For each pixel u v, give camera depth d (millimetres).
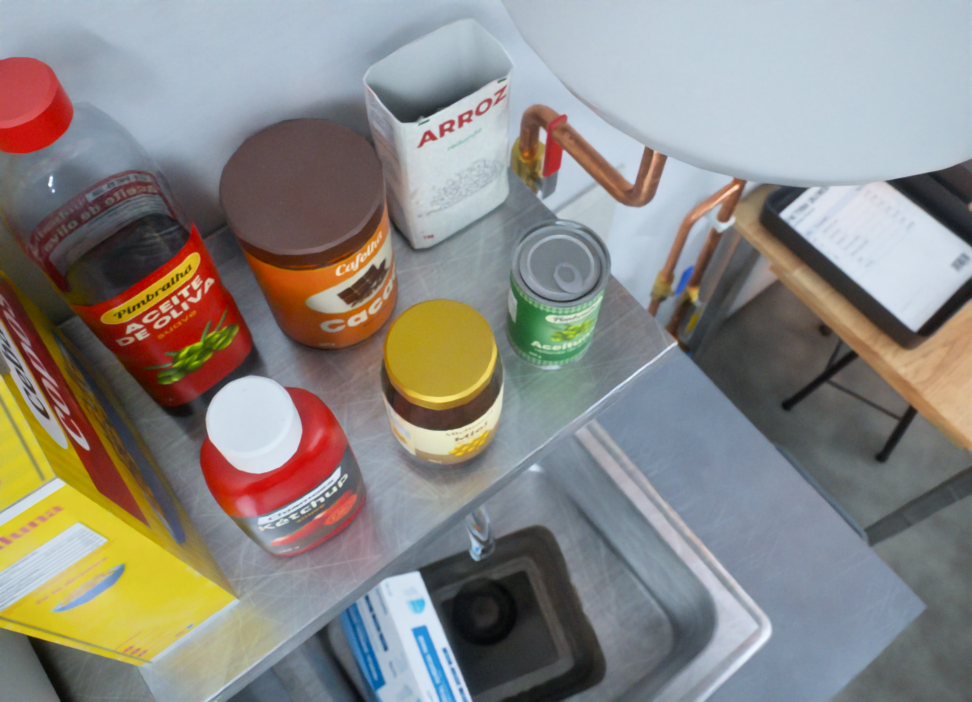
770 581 1083
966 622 1920
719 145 412
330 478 509
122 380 651
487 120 612
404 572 1253
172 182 597
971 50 342
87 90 499
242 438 437
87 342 658
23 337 439
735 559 1095
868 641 1053
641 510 1120
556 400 645
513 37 728
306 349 663
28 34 451
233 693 582
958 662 1883
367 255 569
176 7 496
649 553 1162
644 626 1221
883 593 1077
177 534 508
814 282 1442
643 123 424
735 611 1065
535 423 637
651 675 1166
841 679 1034
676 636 1202
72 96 495
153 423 636
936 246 1455
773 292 2283
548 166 756
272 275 563
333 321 615
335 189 547
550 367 654
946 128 388
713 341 2220
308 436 470
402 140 579
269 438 437
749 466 1148
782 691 1028
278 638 571
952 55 344
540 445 630
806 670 1038
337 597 583
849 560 1095
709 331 1862
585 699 1179
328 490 521
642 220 1274
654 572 1183
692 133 413
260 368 656
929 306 1405
